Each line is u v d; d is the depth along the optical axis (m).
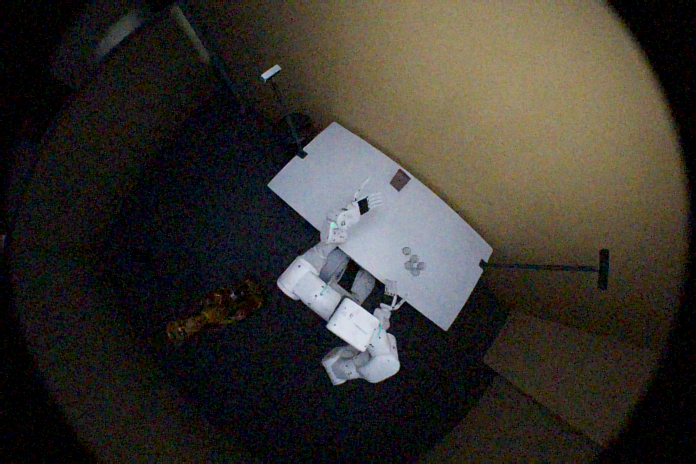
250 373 1.389
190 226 1.674
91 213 1.205
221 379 1.342
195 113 2.019
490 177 0.665
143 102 1.241
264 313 1.536
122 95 0.942
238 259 1.629
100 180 1.189
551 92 0.238
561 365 0.661
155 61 1.029
